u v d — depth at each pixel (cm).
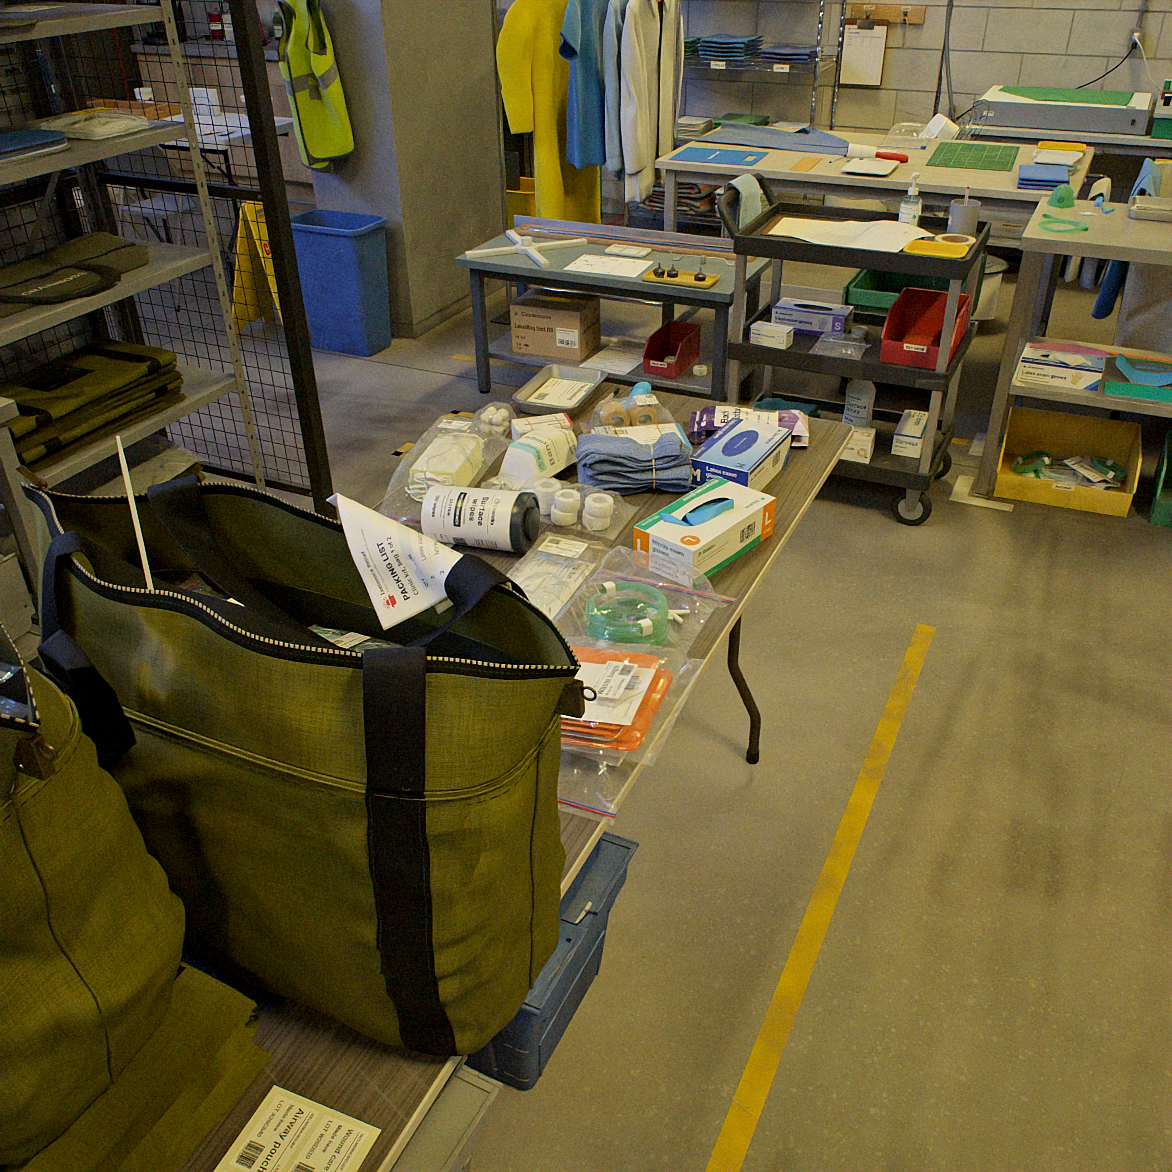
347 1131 105.1
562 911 179.3
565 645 92.2
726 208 323.9
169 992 100.1
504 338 454.4
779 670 287.1
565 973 175.7
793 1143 179.6
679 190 615.6
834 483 375.5
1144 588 317.7
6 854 77.4
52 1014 85.8
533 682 89.6
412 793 91.0
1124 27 524.9
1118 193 560.4
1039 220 334.9
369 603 114.7
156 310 540.1
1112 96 516.5
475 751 90.7
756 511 192.7
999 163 401.1
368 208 475.8
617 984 206.0
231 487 111.5
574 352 430.5
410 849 93.6
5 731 70.1
